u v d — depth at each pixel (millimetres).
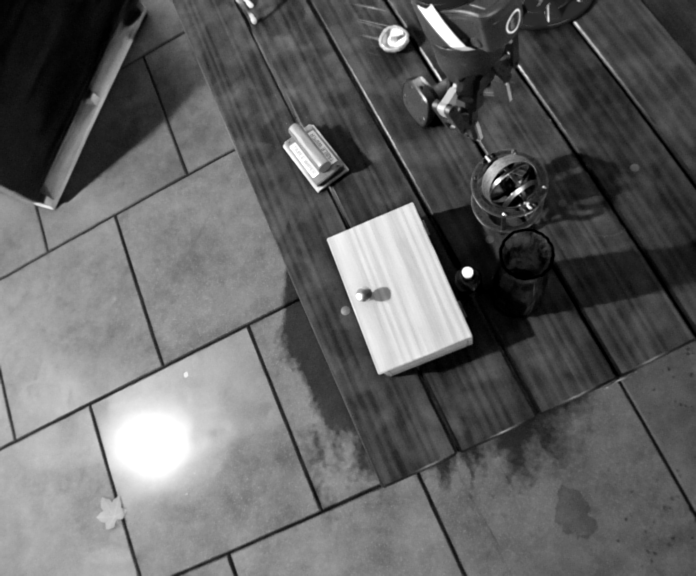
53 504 1802
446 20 532
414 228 889
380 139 1022
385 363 845
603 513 1447
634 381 1511
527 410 849
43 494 1819
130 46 2236
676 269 851
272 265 1842
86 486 1792
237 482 1686
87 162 2130
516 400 856
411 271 872
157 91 2148
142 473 1761
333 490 1618
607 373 836
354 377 921
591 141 932
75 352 1927
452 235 945
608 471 1470
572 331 863
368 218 987
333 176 1012
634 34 964
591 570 1419
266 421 1715
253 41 1145
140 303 1917
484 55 581
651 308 845
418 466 864
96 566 1717
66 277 2015
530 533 1475
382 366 845
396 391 901
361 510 1587
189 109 2083
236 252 1884
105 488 1776
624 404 1503
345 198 1007
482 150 978
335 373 930
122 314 1922
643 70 943
